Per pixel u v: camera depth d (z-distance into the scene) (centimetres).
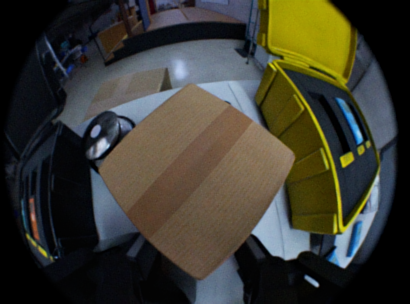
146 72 61.5
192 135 8.1
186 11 239.1
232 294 10.3
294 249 12.4
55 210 7.1
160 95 23.6
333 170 7.6
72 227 9.0
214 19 156.3
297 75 14.6
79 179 14.2
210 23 151.7
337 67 13.9
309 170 10.8
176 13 225.2
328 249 8.8
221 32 172.4
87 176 16.5
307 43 12.2
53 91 8.2
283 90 13.6
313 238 12.5
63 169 10.9
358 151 9.2
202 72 136.5
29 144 9.4
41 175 9.2
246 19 143.4
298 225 12.0
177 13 223.4
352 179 7.9
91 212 14.6
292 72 14.8
